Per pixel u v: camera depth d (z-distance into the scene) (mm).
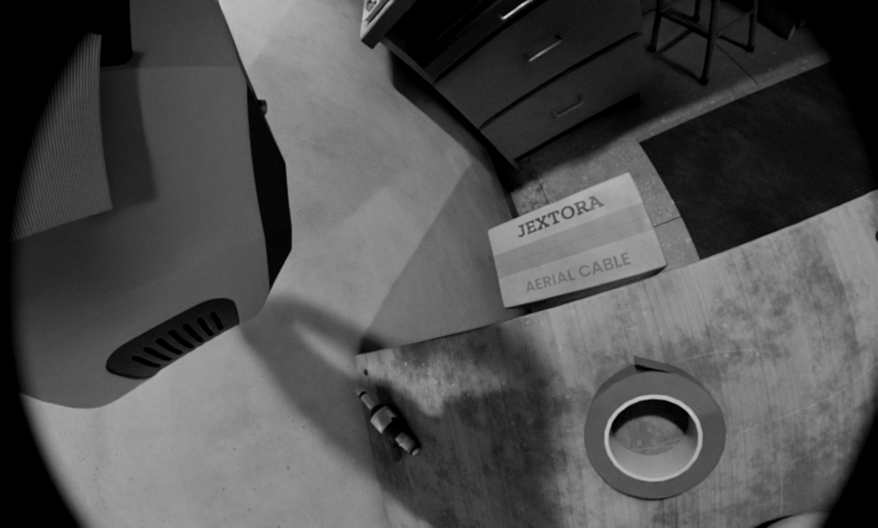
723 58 420
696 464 54
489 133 724
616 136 700
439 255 416
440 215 463
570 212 384
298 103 266
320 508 151
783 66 288
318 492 156
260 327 174
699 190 530
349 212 291
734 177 457
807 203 313
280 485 138
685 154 553
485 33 407
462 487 137
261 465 134
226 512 100
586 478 93
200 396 121
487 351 138
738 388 60
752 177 420
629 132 669
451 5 432
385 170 374
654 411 80
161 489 76
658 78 584
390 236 337
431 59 490
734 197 461
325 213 262
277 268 63
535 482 108
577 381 104
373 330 266
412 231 380
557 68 505
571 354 108
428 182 470
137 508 59
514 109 637
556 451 105
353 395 220
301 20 306
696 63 487
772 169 376
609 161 718
